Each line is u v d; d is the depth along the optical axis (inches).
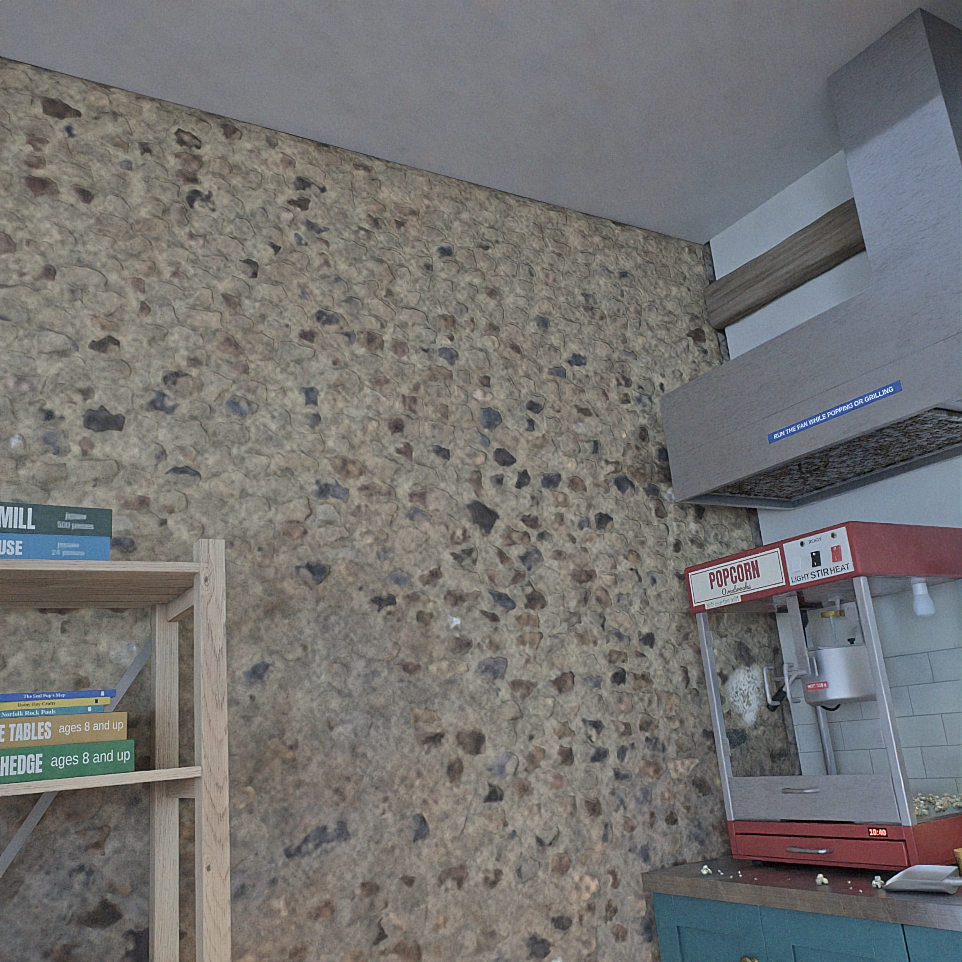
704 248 122.14
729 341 116.78
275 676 76.31
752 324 113.69
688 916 83.16
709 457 93.40
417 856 78.26
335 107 89.56
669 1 80.30
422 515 87.65
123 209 80.85
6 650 66.81
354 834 76.05
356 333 89.77
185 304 81.43
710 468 93.18
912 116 83.35
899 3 83.02
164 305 80.03
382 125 92.78
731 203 112.79
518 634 89.64
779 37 85.82
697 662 100.43
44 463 71.50
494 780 84.02
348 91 87.56
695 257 119.58
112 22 76.96
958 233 78.86
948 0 83.21
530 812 84.83
